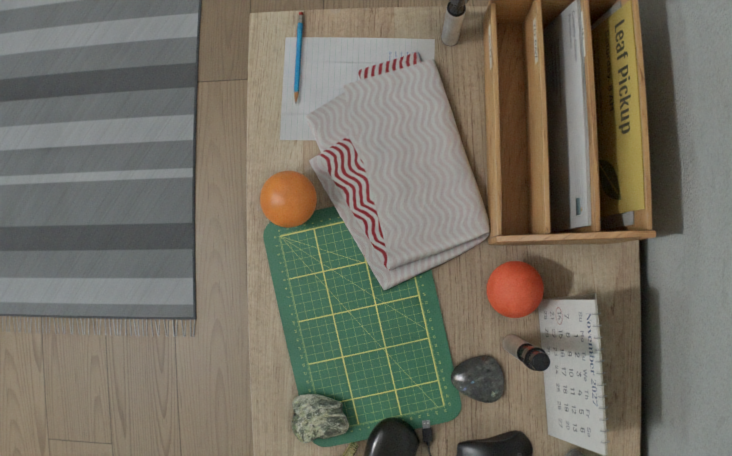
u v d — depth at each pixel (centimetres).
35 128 161.7
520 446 77.1
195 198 161.1
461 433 78.9
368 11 82.7
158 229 159.9
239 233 160.5
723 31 59.0
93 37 163.5
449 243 78.2
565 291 80.2
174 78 162.7
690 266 69.3
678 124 71.5
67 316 158.2
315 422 76.6
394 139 80.6
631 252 80.6
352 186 80.3
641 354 84.5
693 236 68.4
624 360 79.6
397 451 75.9
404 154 80.5
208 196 161.2
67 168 160.9
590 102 69.3
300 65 82.1
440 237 78.7
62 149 161.3
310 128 81.3
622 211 70.9
